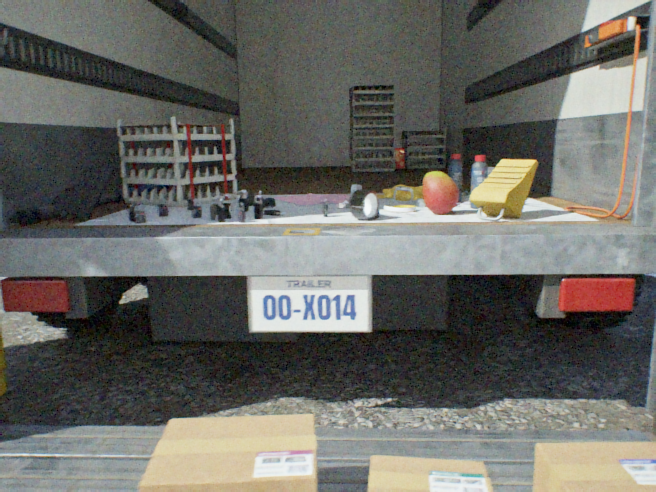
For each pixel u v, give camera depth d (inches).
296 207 74.29
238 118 189.68
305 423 42.67
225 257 52.93
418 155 171.52
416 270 52.33
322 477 47.26
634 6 58.89
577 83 73.86
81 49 79.49
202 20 144.07
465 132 146.09
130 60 97.13
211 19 153.85
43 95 69.59
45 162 69.73
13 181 63.11
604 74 65.97
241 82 189.12
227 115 172.87
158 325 63.02
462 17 150.27
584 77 71.63
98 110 84.70
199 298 62.15
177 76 123.36
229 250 52.78
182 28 127.27
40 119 68.88
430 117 188.57
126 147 94.86
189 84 132.48
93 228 59.20
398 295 63.06
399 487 38.31
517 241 51.35
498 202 57.79
